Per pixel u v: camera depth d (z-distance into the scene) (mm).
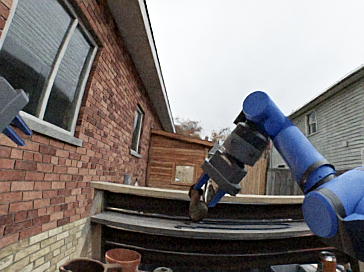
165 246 717
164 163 5433
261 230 613
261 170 5598
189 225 663
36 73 2268
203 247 715
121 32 2421
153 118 5739
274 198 692
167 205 747
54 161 1452
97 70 2034
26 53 2011
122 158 3304
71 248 1660
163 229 594
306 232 579
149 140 5475
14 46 1835
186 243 719
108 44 2164
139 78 3802
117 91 2756
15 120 283
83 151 1964
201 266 699
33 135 1166
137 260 591
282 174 5452
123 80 2931
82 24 1591
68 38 1441
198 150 5485
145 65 3362
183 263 703
